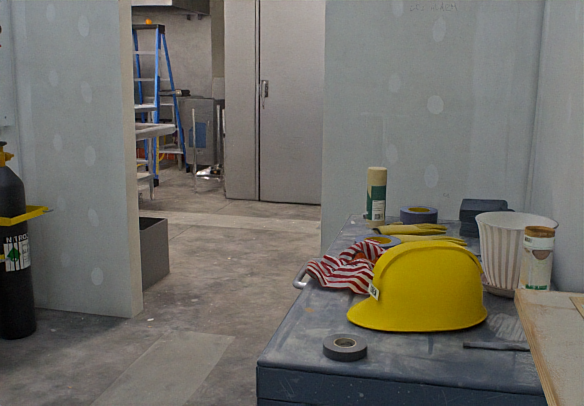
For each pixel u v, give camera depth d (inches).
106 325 117.37
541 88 95.52
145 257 135.88
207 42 324.48
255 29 223.74
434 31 98.68
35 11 112.04
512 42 96.61
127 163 115.69
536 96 97.52
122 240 118.04
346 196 107.28
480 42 97.61
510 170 100.71
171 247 171.01
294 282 62.25
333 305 53.18
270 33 219.86
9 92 115.29
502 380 40.19
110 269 119.91
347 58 102.40
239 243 176.38
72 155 116.51
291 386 42.50
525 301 29.37
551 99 86.76
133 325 117.72
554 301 29.37
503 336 47.15
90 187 117.11
